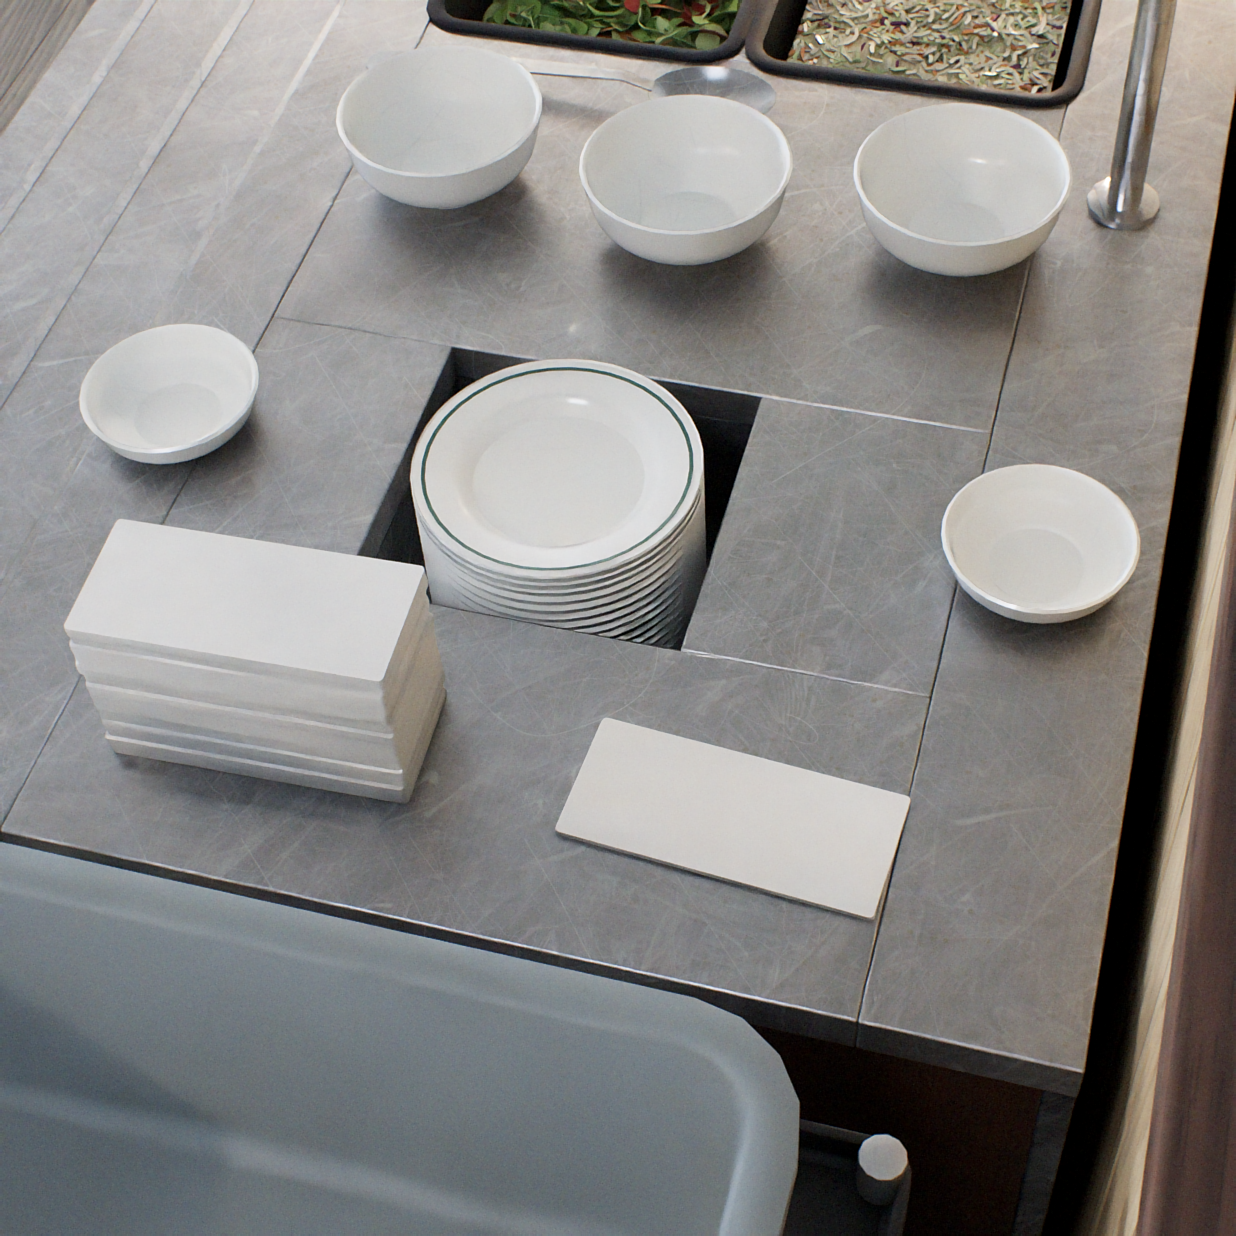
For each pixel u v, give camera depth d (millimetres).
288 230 1555
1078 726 1246
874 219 1450
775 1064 939
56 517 1390
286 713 1190
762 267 1504
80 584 1353
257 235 1553
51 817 1243
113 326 1589
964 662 1279
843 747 1245
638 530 1332
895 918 1172
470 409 1405
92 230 1659
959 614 1302
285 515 1381
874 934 1167
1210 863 730
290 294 1512
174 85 1768
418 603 1187
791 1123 922
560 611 1341
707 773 1234
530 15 1766
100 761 1266
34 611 1341
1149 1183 664
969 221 1514
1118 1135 1127
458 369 1489
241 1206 1095
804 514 1359
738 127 1531
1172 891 1057
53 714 1290
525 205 1559
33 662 1316
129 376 1448
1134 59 1420
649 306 1486
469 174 1495
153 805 1244
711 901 1185
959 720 1253
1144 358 1429
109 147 1721
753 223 1455
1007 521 1334
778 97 1622
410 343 1475
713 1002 1161
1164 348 1434
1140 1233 656
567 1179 1053
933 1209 1307
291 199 1577
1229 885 724
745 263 1508
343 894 1200
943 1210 1304
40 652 1320
